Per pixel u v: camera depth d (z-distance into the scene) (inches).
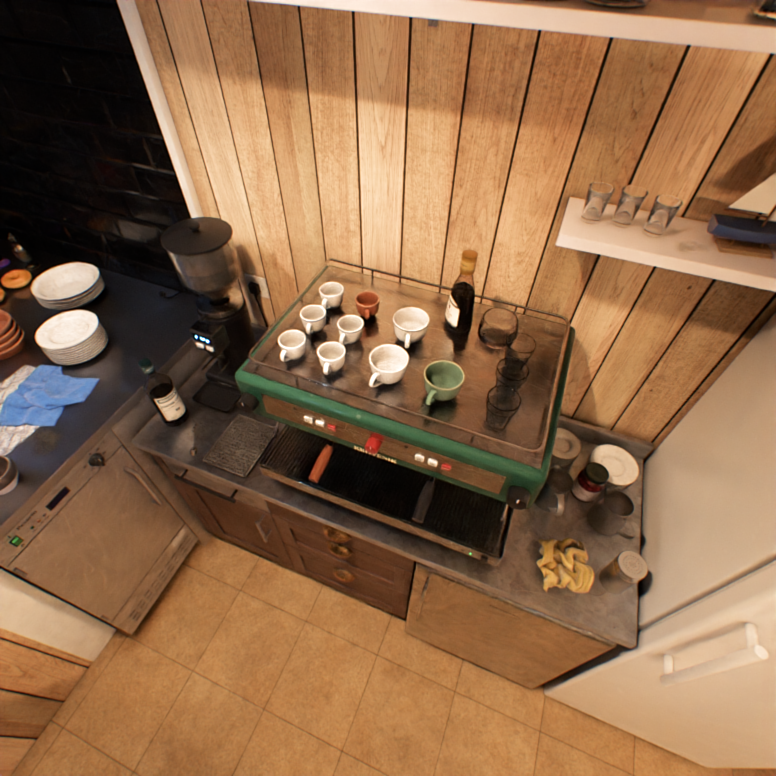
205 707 67.84
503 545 43.97
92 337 58.23
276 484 53.00
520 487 35.05
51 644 62.27
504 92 34.79
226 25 39.07
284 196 49.62
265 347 41.98
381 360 39.76
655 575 44.21
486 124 36.86
